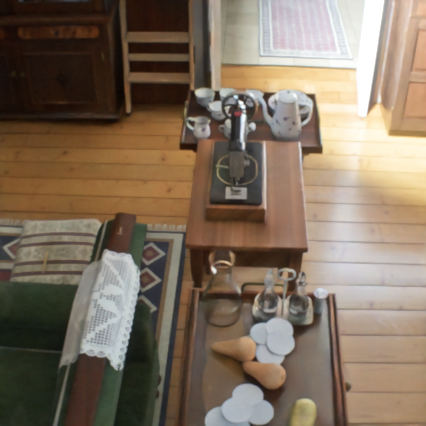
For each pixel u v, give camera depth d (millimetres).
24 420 1868
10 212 3301
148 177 3518
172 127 3892
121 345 1523
